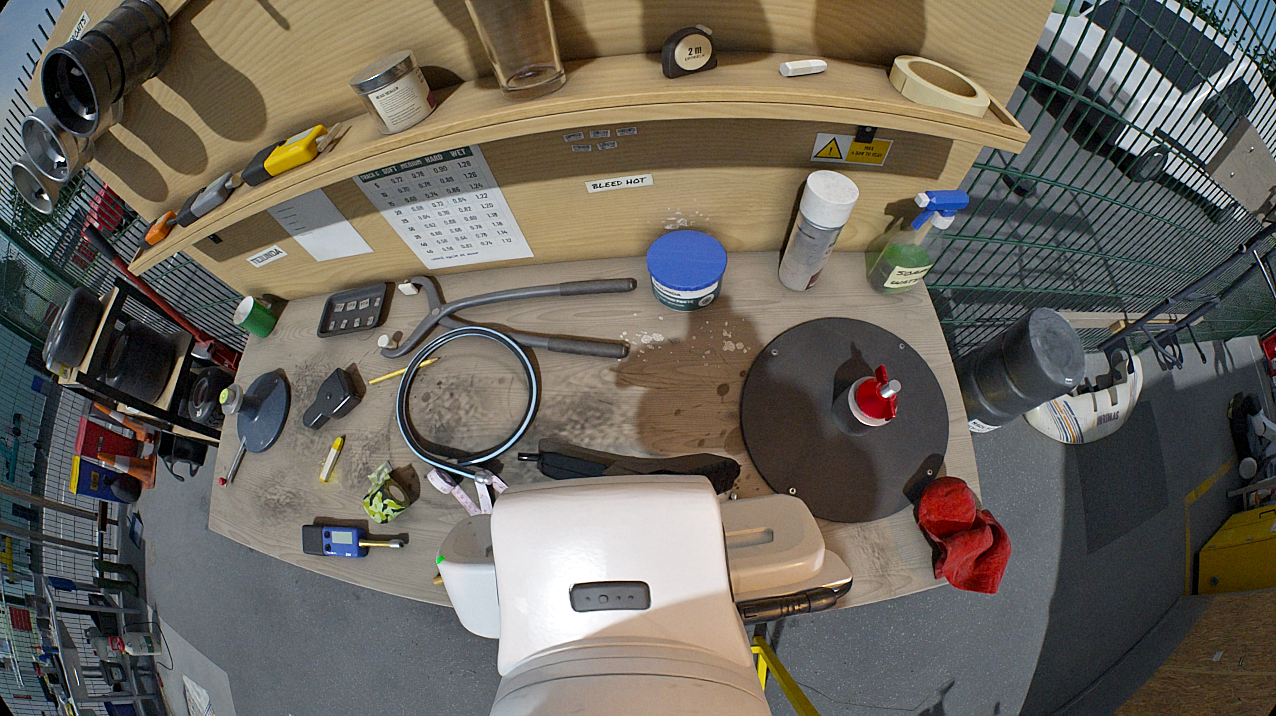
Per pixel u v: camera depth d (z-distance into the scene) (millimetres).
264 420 589
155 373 710
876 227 590
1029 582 964
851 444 510
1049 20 1716
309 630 1107
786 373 564
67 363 382
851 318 603
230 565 1223
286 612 1137
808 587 152
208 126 289
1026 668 783
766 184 521
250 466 573
